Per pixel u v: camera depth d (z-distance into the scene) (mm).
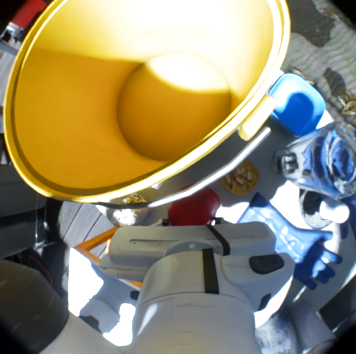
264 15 83
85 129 236
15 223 774
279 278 107
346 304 240
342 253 247
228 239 194
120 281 509
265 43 92
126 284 504
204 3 148
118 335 534
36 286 67
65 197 92
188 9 172
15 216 837
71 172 143
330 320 246
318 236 259
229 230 210
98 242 691
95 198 85
